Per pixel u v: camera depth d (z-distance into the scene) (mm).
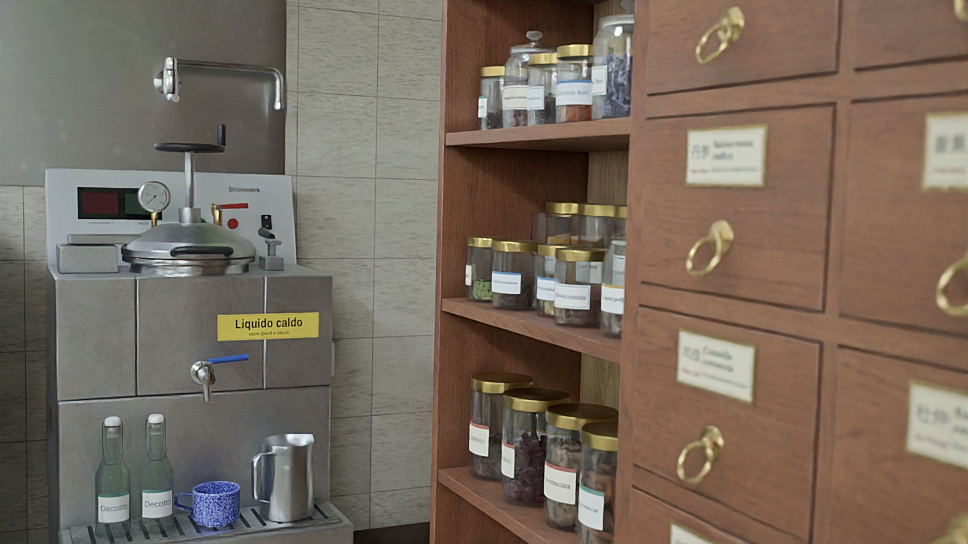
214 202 2281
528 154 1942
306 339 2072
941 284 696
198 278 1970
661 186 1021
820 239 826
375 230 2578
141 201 2084
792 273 855
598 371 1977
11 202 2218
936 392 723
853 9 794
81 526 1904
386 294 2606
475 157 1896
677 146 997
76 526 1903
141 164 2321
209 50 2362
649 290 1046
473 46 1874
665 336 1019
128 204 2200
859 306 789
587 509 1474
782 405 868
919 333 741
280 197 2347
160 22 2311
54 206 2138
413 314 2642
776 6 868
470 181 1896
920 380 738
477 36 1876
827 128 817
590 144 1658
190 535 1872
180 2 2326
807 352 840
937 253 723
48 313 2105
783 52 861
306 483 1975
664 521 1024
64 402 1888
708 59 907
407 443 2667
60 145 2245
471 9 1866
